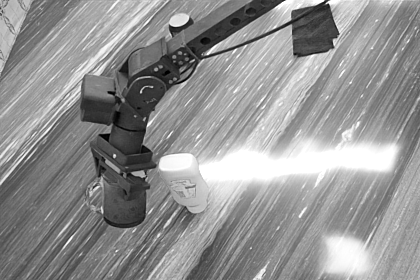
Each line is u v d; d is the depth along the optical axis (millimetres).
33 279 1235
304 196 1191
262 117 1348
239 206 1217
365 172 1188
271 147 1289
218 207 1229
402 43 1377
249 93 1404
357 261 1076
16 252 1291
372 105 1288
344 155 1227
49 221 1321
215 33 906
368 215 1128
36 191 1387
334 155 1233
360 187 1170
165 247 1202
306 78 1387
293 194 1201
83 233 1276
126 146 1022
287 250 1127
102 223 1280
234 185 1252
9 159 1478
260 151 1290
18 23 1817
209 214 1224
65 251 1259
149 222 1250
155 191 1297
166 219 1244
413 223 1093
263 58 1464
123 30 1681
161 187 1299
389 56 1362
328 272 1078
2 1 1743
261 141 1306
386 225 1105
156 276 1166
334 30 1455
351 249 1094
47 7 1860
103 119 996
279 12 1556
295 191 1204
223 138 1339
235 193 1239
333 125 1282
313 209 1168
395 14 1442
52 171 1414
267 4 890
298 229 1149
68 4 1838
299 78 1392
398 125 1238
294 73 1406
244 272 1122
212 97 1427
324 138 1267
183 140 1367
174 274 1158
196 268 1154
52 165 1426
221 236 1184
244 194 1232
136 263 1196
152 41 1616
